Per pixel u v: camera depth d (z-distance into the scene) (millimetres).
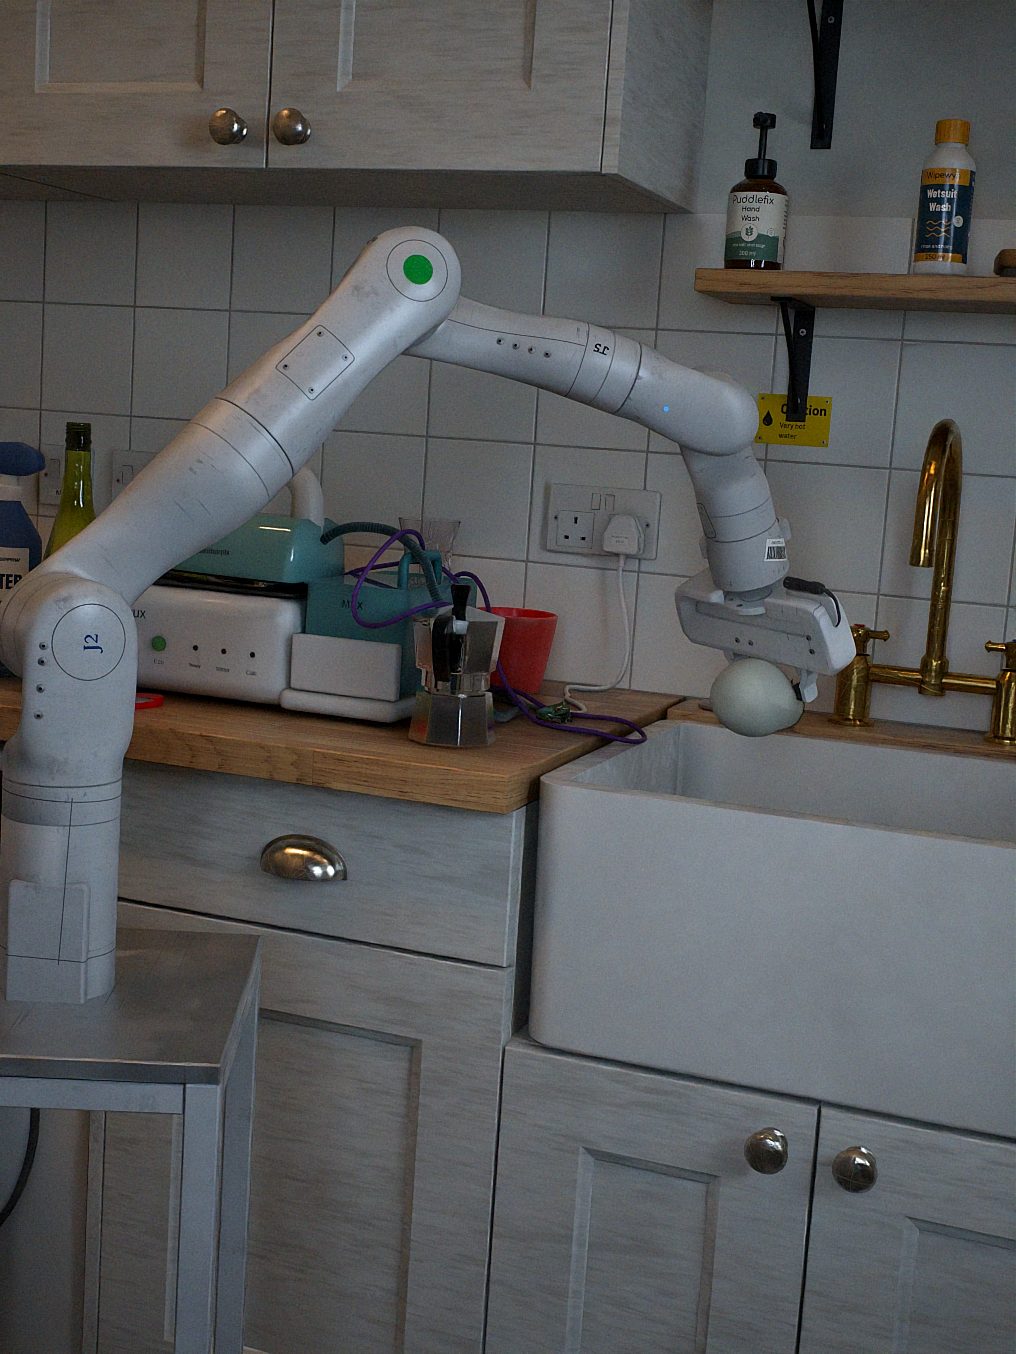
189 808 1814
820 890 1582
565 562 2243
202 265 2386
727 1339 1662
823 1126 1606
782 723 1703
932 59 2027
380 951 1751
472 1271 1752
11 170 2151
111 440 2466
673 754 2045
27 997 1377
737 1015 1624
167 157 2036
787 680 1702
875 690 2119
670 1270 1685
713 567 1689
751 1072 1626
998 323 2024
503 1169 1728
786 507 2134
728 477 1643
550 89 1864
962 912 1538
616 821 1644
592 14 1839
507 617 2102
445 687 1755
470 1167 1740
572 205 2135
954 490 1994
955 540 2010
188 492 1412
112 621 1356
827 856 1576
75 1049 1283
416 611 1784
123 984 1432
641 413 1591
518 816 1692
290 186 2129
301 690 1873
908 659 2100
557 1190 1709
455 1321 1765
